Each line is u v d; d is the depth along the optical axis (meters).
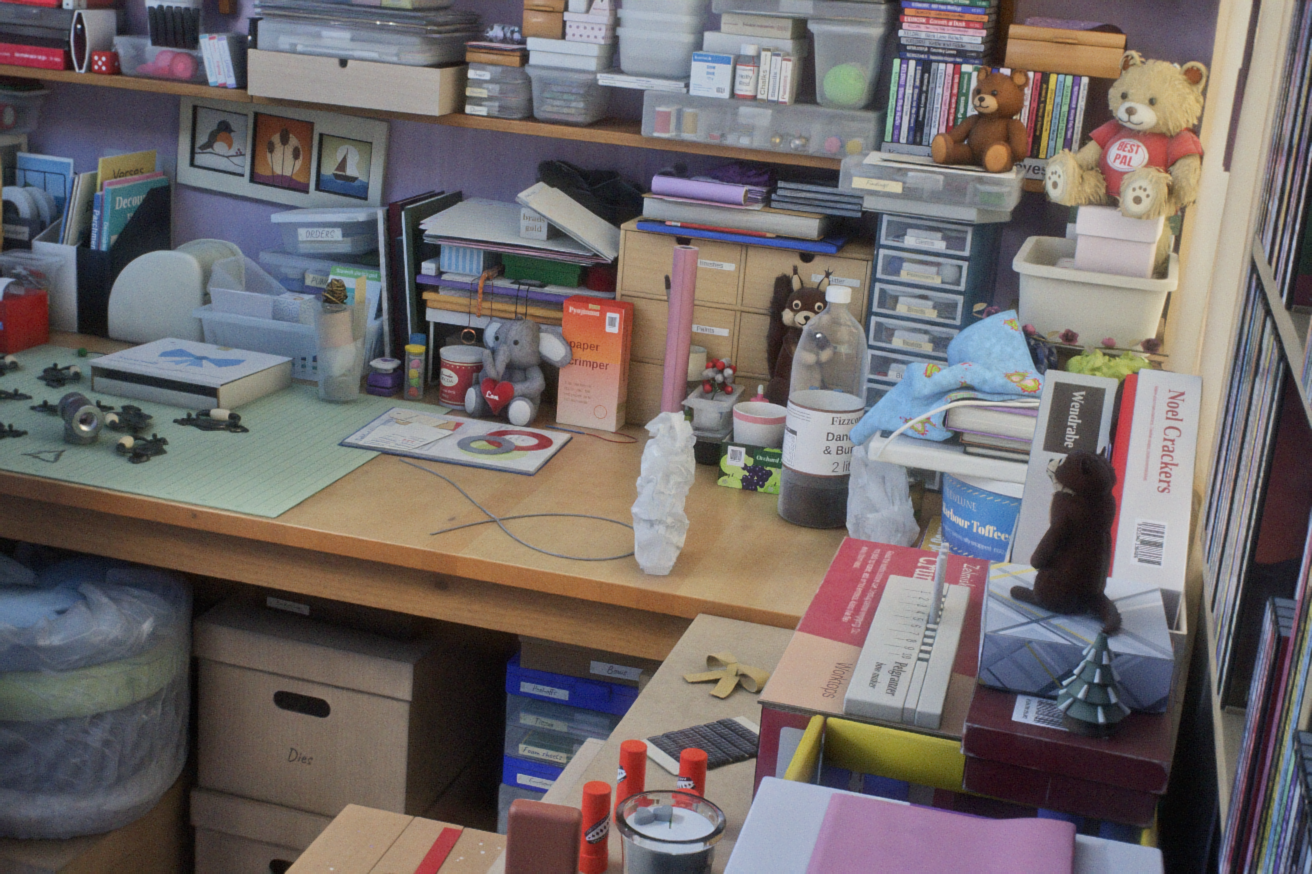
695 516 2.351
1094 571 1.191
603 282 2.768
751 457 2.469
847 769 1.223
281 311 2.872
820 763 1.249
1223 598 0.984
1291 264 0.885
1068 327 2.195
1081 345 2.132
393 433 2.574
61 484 2.274
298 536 2.193
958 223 2.531
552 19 2.691
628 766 1.537
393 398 2.803
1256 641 0.898
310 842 2.461
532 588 2.120
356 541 2.172
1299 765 0.566
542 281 2.800
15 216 3.079
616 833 1.541
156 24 2.853
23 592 2.387
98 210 2.981
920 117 2.562
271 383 2.760
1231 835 0.719
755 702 1.831
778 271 2.642
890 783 1.216
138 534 2.295
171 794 2.500
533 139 2.968
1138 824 1.099
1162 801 1.642
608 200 2.838
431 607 2.200
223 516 2.217
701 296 2.686
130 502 2.250
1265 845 0.651
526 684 2.383
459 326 3.039
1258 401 0.961
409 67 2.712
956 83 2.538
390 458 2.493
